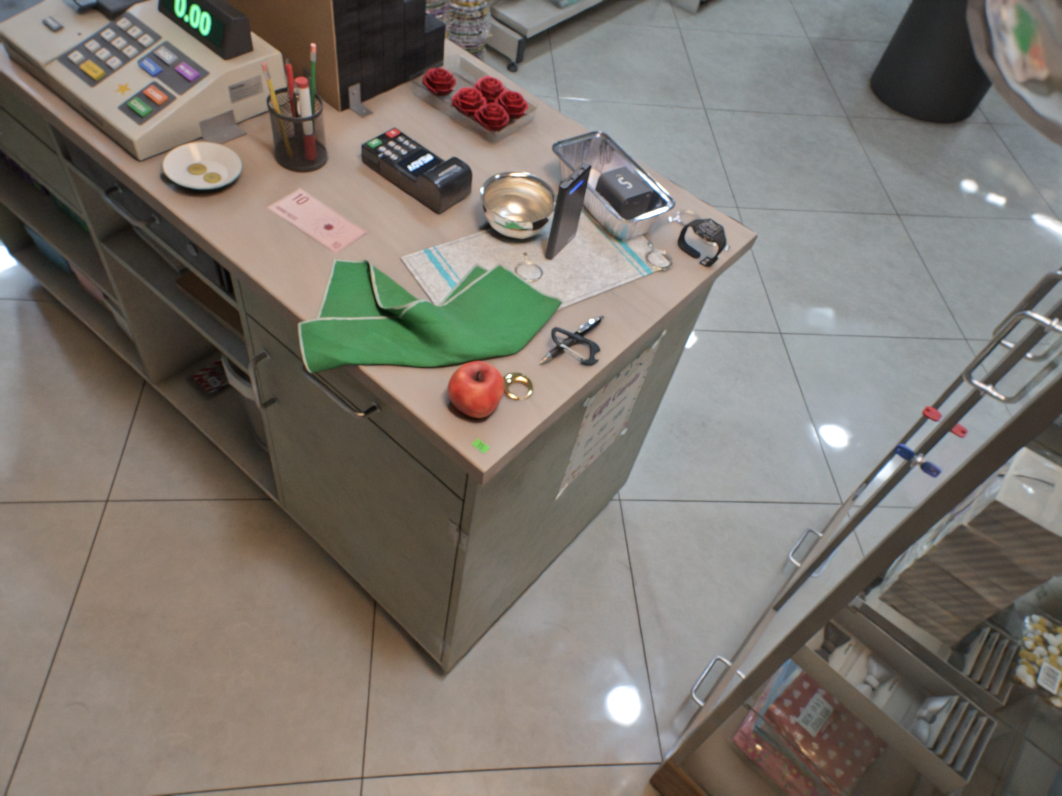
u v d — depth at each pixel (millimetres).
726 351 2429
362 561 1641
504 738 1657
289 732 1613
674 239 1322
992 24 459
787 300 2609
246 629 1723
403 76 1476
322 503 1610
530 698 1711
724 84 3389
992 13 454
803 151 3156
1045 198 3144
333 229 1222
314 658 1703
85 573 1756
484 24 3059
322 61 1360
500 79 1545
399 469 1248
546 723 1685
